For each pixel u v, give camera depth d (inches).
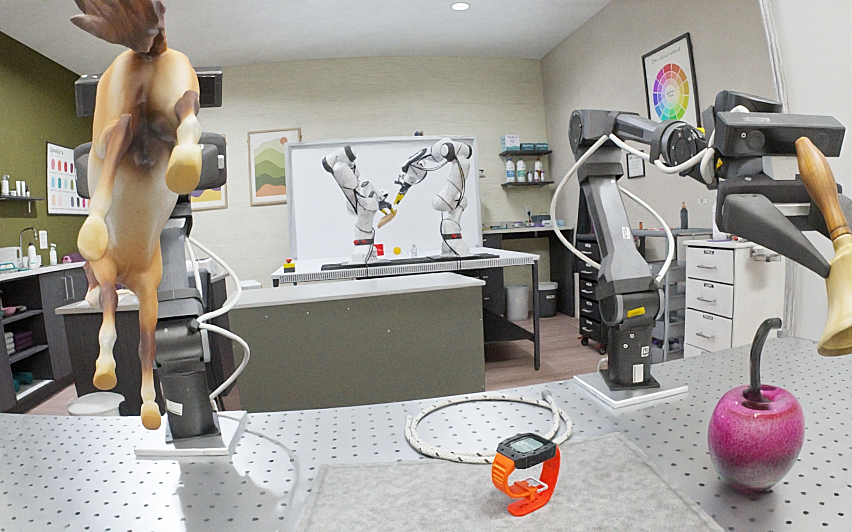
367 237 115.56
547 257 205.43
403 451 21.71
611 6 135.98
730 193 13.97
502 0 137.91
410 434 22.96
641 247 130.79
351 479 18.83
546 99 196.78
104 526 13.96
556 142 191.82
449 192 117.15
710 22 94.40
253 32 146.18
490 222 199.06
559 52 178.44
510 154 192.13
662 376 27.72
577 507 15.69
